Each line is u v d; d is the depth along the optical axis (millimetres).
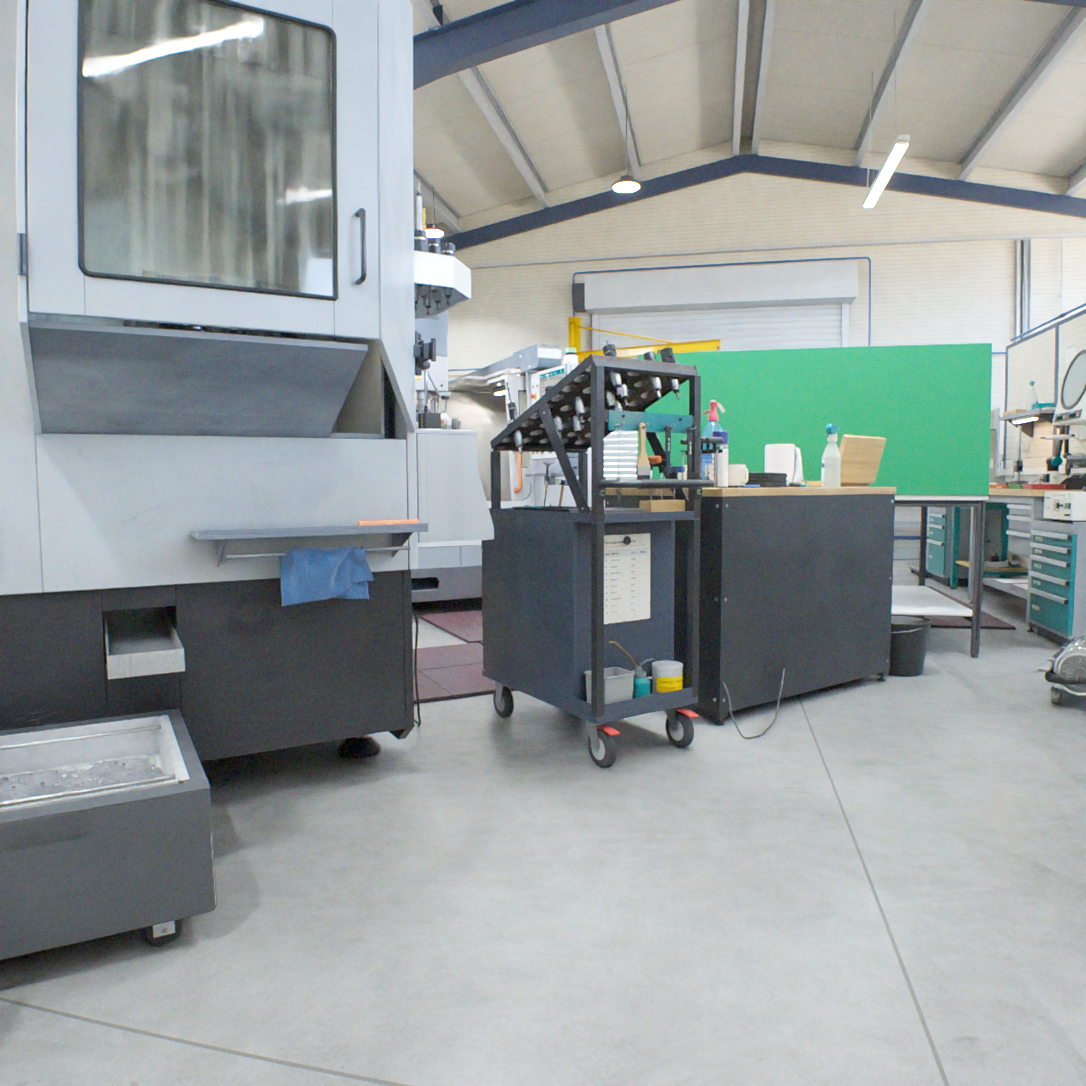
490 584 2991
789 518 3064
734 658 2930
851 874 1777
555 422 2758
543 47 6710
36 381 1664
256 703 2166
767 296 8996
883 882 1735
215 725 2113
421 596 5358
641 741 2750
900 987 1357
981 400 3860
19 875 1317
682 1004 1331
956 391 3884
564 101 7709
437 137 7944
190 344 1684
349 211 1792
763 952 1480
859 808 2146
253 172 2512
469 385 6381
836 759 2539
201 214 2441
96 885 1383
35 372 1636
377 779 2401
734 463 4173
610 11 5527
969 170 8451
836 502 3232
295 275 2606
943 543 6774
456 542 5336
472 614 5376
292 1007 1322
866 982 1376
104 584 1934
